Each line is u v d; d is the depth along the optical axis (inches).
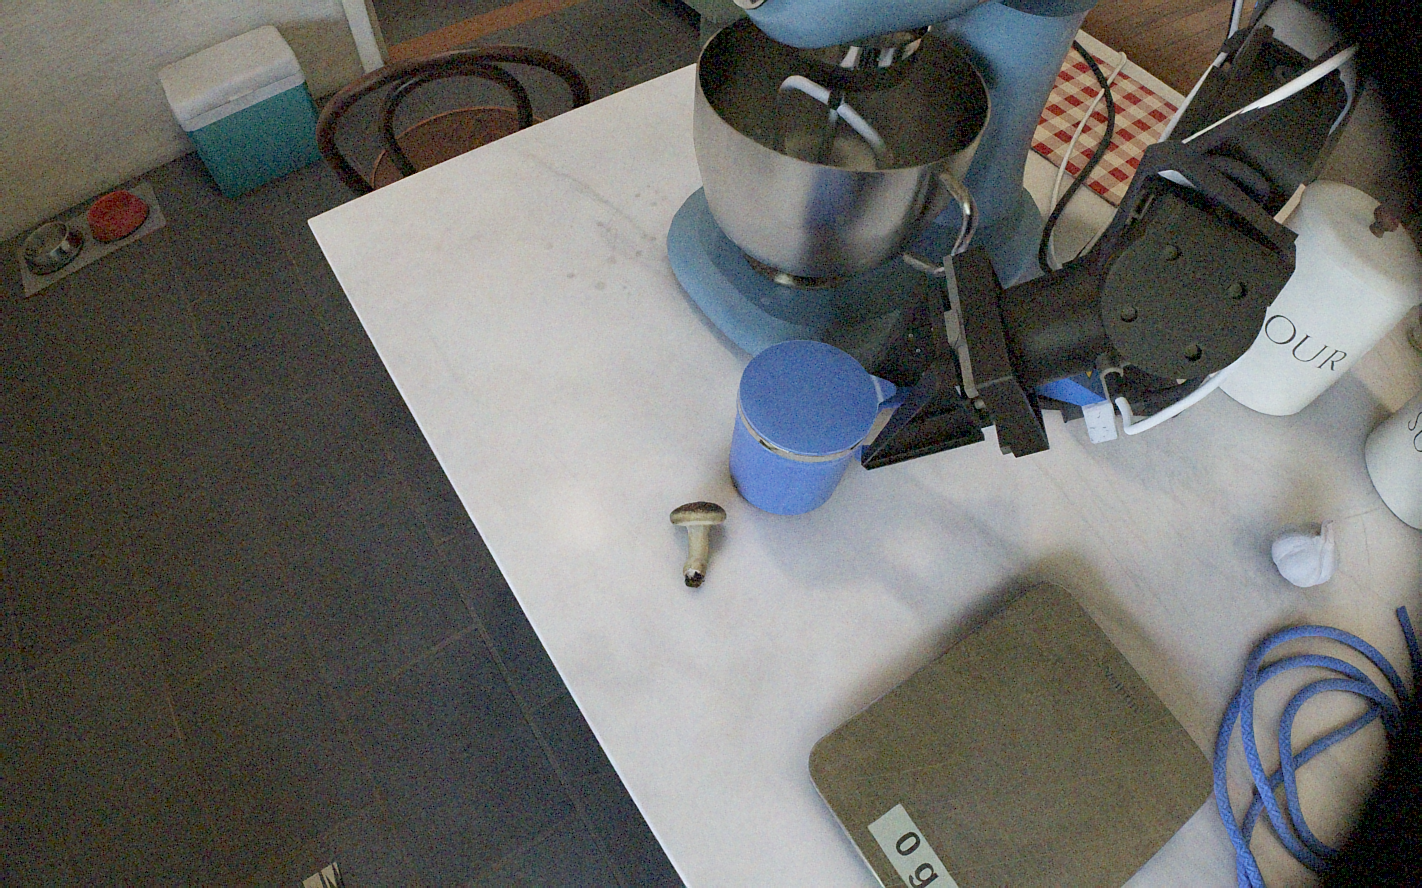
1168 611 18.34
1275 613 18.14
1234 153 10.99
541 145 28.60
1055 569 19.08
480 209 26.72
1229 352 9.85
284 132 78.54
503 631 54.35
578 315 23.97
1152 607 18.42
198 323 70.88
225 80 70.91
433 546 58.02
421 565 57.19
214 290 73.18
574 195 27.01
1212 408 21.68
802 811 16.20
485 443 21.46
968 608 18.60
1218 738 16.37
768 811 16.23
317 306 71.59
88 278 74.92
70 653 53.37
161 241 77.45
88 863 45.31
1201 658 17.63
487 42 96.02
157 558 57.67
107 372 67.96
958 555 19.37
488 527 20.04
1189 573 18.87
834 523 19.93
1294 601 18.28
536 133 29.01
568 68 39.16
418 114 87.74
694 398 22.17
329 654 53.55
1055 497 20.20
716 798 16.40
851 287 22.54
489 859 46.28
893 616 18.55
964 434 15.85
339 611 55.30
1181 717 16.88
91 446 63.49
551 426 21.73
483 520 20.16
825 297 22.35
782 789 16.47
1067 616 17.69
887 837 15.22
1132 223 18.80
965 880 14.70
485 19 99.32
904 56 16.25
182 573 56.98
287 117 77.43
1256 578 18.70
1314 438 21.02
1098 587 18.77
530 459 21.15
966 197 16.77
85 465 62.44
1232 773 16.06
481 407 22.13
